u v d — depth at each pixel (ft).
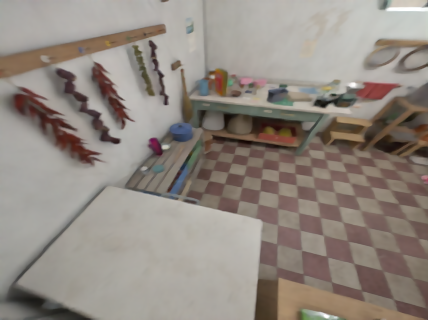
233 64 7.272
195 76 6.836
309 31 5.774
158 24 3.918
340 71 6.503
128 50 3.271
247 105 6.141
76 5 2.256
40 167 2.320
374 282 4.209
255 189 6.318
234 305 2.074
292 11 5.476
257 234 2.699
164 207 3.071
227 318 1.989
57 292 2.186
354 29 5.459
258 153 7.803
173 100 5.539
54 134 2.211
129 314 2.024
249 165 7.240
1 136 1.877
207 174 6.891
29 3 1.832
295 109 5.798
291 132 7.985
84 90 2.641
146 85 3.756
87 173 3.067
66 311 2.558
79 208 3.088
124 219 2.910
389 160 7.369
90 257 2.482
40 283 2.258
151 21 3.676
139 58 3.383
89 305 2.088
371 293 4.055
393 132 6.825
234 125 7.610
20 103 1.839
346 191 6.207
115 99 3.002
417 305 3.886
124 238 2.676
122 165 3.925
